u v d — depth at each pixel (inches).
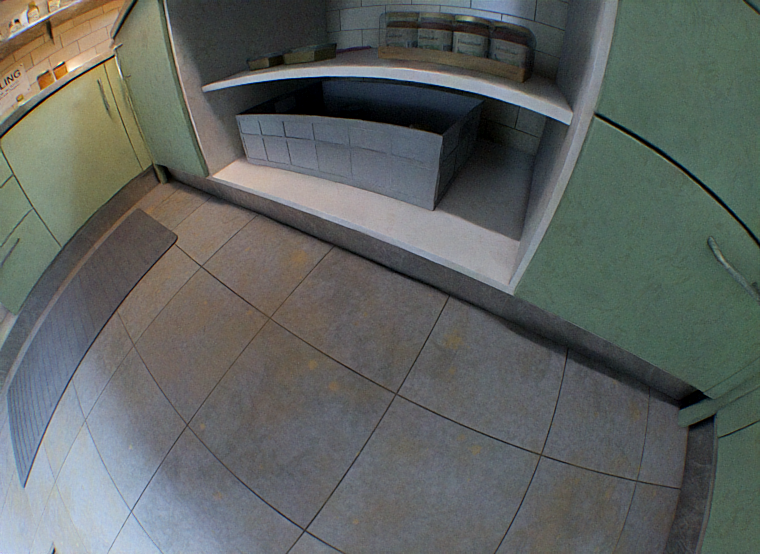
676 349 9.90
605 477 11.50
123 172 29.25
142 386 16.13
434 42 13.76
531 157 29.82
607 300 11.92
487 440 15.14
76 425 11.45
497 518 11.45
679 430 11.49
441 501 12.71
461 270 18.26
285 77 15.41
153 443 13.23
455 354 19.29
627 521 8.20
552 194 11.04
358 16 25.51
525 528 10.56
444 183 21.73
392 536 11.24
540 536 9.87
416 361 19.03
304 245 26.31
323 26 27.74
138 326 19.88
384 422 16.30
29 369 12.34
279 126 22.12
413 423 16.22
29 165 10.53
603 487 11.01
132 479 10.58
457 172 24.53
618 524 8.37
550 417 15.58
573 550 8.29
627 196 7.92
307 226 26.46
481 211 21.70
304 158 23.94
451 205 22.08
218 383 17.38
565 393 16.57
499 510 11.81
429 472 14.05
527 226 17.72
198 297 22.35
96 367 16.17
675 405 13.26
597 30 4.76
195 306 21.70
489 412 16.39
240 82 17.26
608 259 10.46
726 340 6.37
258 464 13.92
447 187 22.88
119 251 26.91
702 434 8.74
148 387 16.19
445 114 28.29
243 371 18.19
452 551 10.25
